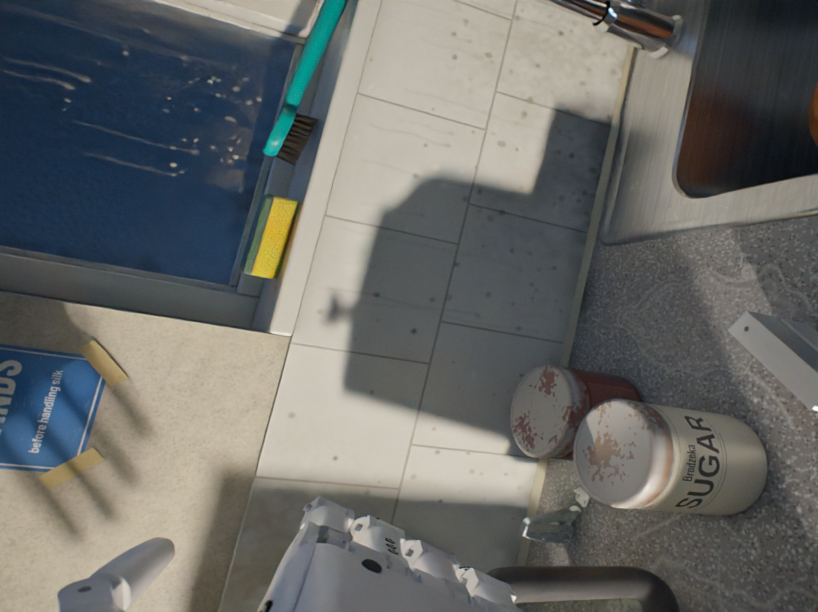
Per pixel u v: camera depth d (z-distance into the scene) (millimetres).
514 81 699
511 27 700
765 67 661
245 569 591
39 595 543
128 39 728
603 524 586
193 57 751
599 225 718
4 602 534
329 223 627
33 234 691
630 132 707
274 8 754
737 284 518
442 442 658
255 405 606
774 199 503
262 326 640
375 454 635
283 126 648
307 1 767
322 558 163
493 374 680
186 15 750
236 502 598
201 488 588
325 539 186
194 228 745
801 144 668
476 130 682
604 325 662
